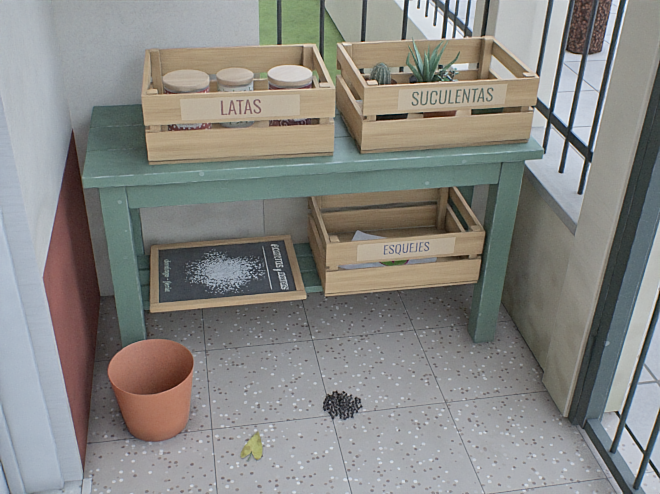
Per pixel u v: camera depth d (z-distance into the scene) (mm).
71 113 2088
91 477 1833
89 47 2004
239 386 2098
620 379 1991
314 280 2163
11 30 1442
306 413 2021
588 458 1919
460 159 1889
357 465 1883
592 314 1852
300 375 2139
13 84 1422
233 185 1861
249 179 1860
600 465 1901
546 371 2109
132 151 1853
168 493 1800
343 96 2001
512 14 2151
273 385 2104
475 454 1921
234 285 2119
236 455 1899
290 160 1834
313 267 2215
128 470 1853
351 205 2307
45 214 1630
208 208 2315
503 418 2024
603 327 1811
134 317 2006
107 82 2061
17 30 1495
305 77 1807
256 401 2053
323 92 1767
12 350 1573
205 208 2313
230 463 1878
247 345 2237
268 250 2265
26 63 1557
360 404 2053
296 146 1828
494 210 2032
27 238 1470
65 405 1701
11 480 1742
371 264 2220
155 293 2073
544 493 1827
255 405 2041
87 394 1995
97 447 1909
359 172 1903
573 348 1944
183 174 1779
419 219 2377
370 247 2039
